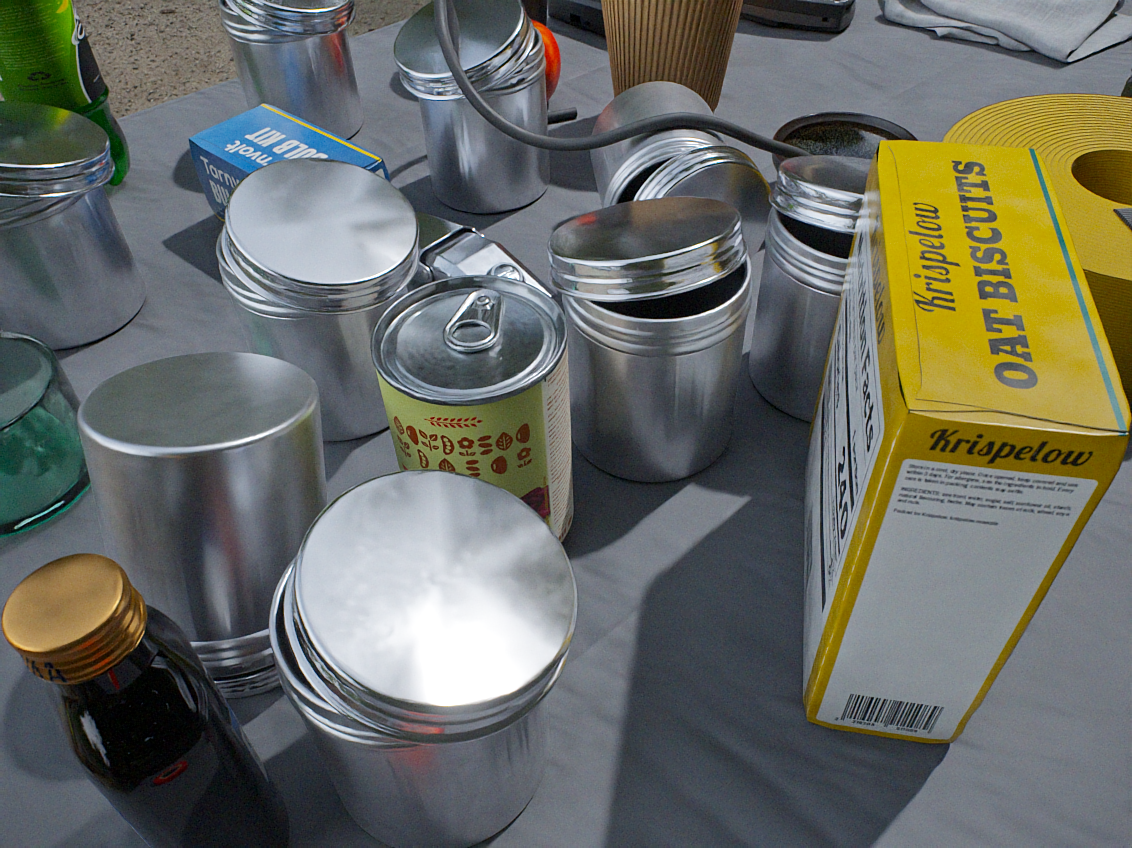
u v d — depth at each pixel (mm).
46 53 574
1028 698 364
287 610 271
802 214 413
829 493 346
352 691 250
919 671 317
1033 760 346
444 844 321
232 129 591
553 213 620
